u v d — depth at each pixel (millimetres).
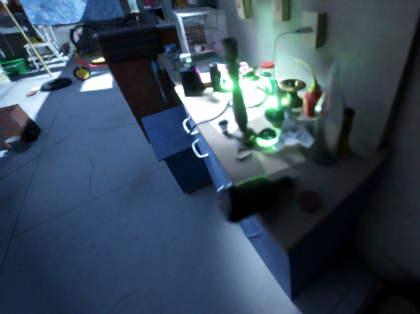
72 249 937
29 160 1392
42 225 1011
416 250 705
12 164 1338
